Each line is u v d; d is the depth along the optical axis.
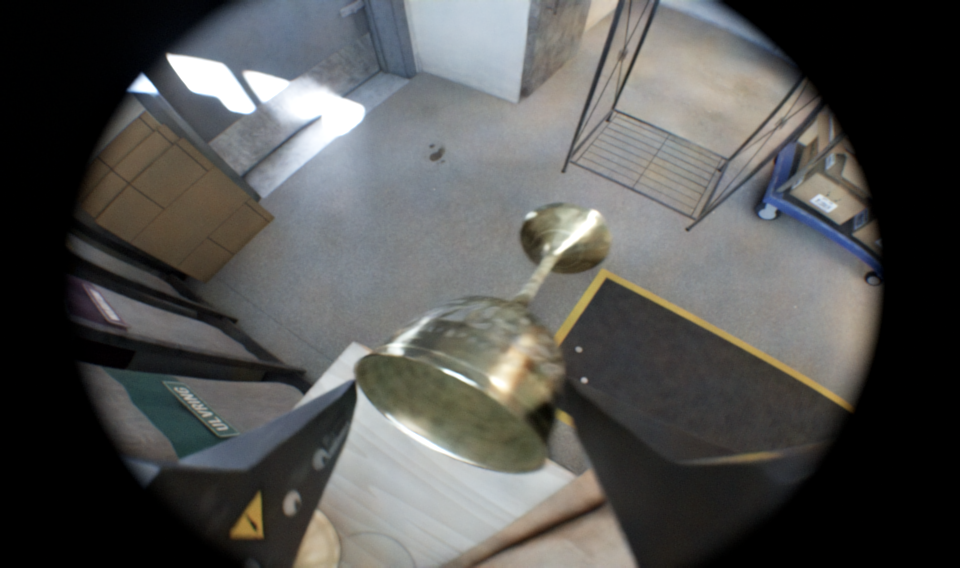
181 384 0.549
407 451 0.250
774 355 1.129
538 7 1.146
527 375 0.097
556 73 1.719
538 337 0.112
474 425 0.140
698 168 1.459
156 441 0.364
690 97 1.650
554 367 0.110
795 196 1.194
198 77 1.037
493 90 1.618
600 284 1.245
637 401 1.083
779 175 1.244
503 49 1.375
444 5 1.306
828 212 1.144
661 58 1.786
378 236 1.344
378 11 1.377
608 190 1.413
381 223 1.368
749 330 1.169
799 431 1.015
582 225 0.189
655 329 1.176
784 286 1.232
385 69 1.707
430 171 1.466
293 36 1.224
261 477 0.066
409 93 1.670
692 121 1.577
